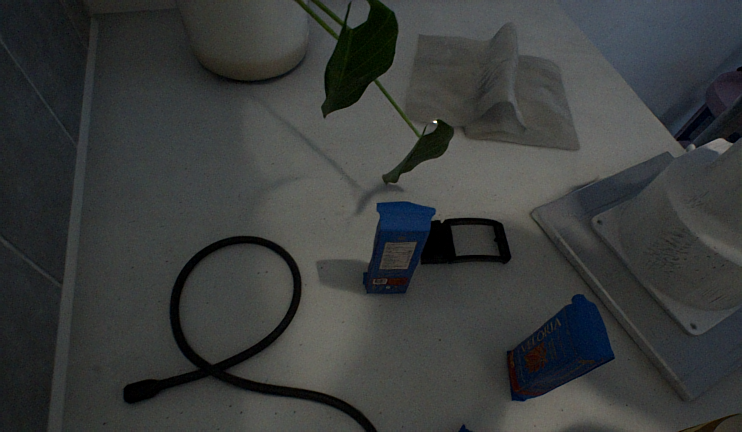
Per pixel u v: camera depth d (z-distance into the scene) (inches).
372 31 9.81
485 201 17.10
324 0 23.82
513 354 12.90
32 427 10.59
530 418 12.73
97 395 11.92
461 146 18.65
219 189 16.15
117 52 19.79
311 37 21.86
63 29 17.06
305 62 20.73
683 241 13.16
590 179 18.32
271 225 15.51
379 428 12.17
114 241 14.55
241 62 18.04
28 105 13.31
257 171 16.80
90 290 13.54
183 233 14.98
